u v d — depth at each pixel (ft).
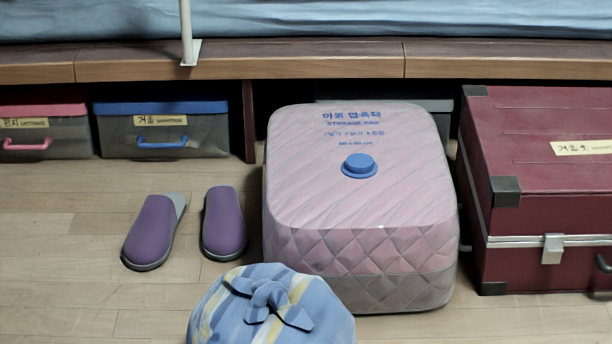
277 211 4.930
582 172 4.971
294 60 5.967
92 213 6.009
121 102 6.295
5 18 6.089
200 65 5.992
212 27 6.152
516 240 5.017
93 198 6.158
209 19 6.117
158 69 6.010
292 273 4.597
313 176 5.134
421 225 4.820
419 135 5.501
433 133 5.603
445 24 6.100
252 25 6.136
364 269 4.924
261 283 4.314
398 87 6.417
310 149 5.376
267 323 4.230
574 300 5.197
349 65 5.985
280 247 4.896
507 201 4.858
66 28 6.135
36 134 6.782
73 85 6.535
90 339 4.983
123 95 6.382
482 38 6.202
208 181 6.316
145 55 6.035
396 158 5.282
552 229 4.974
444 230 4.873
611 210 4.895
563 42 6.160
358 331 5.030
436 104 6.267
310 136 5.502
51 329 5.048
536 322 5.050
